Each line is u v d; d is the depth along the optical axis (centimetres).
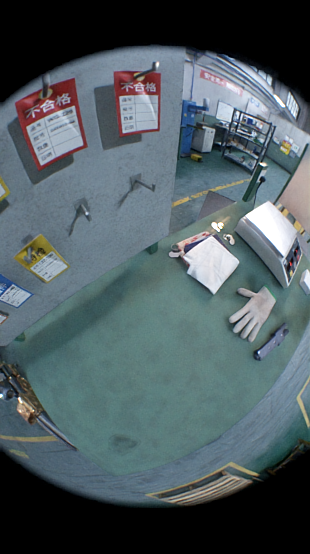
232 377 33.9
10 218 11.7
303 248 97.6
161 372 35.6
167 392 33.0
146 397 32.3
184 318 42.0
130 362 36.7
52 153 8.7
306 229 103.6
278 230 44.1
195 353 37.8
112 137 12.6
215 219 58.2
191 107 142.4
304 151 46.8
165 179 24.7
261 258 48.9
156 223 35.3
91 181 16.8
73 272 29.8
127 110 8.6
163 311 42.8
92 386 32.9
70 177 14.2
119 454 21.1
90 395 31.5
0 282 14.5
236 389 32.0
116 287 45.6
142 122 10.9
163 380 34.6
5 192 7.8
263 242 44.3
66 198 16.4
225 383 33.3
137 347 38.5
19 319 26.2
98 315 41.9
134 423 28.2
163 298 44.4
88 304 43.2
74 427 24.9
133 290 45.3
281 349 35.9
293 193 95.8
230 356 36.8
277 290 45.2
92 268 33.4
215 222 57.4
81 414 27.9
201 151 271.7
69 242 23.1
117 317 41.9
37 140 6.2
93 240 26.8
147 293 44.9
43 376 32.0
